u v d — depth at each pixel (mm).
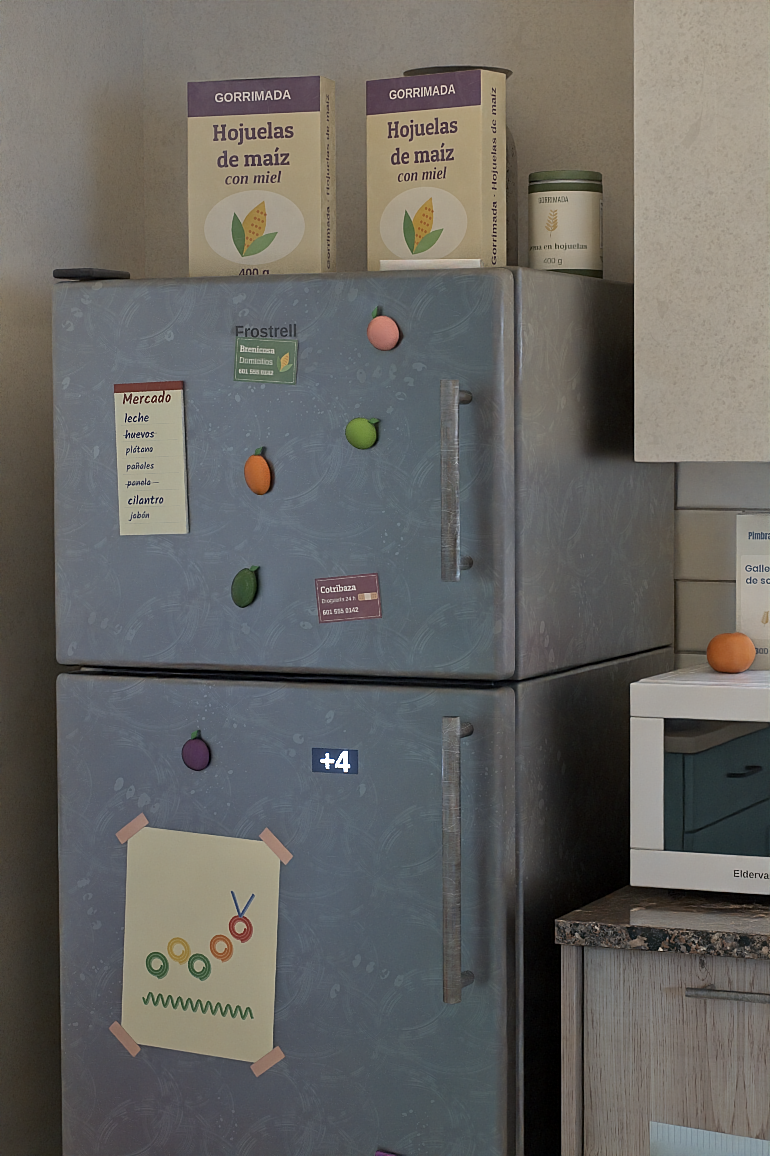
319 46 4038
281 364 3309
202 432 3361
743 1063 3229
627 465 3615
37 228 3889
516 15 3907
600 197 3648
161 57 4148
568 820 3430
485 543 3213
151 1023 3433
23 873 3884
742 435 3449
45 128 3904
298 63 4053
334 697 3305
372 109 3635
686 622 3848
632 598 3643
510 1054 3259
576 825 3457
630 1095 3290
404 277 3239
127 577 3416
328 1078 3335
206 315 3351
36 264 3889
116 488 3416
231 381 3341
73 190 3979
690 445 3478
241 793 3364
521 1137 3304
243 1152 3389
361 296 3263
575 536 3436
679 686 3389
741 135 3429
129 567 3414
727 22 3429
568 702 3422
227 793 3372
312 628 3313
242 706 3358
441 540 3174
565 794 3418
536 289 3296
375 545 3272
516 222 3746
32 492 3889
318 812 3322
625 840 3634
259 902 3360
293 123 3603
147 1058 3439
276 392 3316
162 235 4163
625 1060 3290
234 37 4095
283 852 3343
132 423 3393
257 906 3361
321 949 3330
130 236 4136
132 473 3397
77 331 3427
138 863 3429
